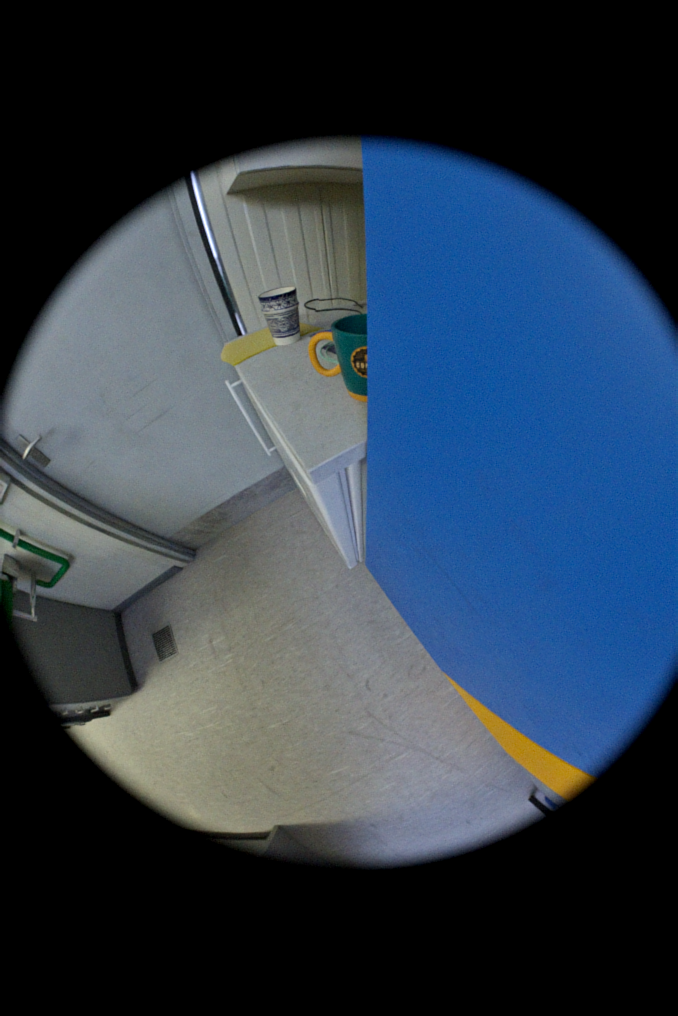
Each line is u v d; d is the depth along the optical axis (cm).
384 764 55.8
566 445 5.4
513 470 8.1
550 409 5.4
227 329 42.0
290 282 40.4
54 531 36.2
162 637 84.4
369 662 80.5
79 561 51.0
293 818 36.8
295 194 19.6
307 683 76.8
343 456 21.7
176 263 23.4
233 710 68.9
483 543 12.7
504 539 10.7
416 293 6.8
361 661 80.9
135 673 71.5
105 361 28.5
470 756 52.5
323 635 87.2
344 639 86.0
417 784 48.1
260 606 94.4
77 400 28.1
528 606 11.0
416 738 61.4
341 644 85.0
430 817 34.7
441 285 5.7
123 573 74.9
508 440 7.6
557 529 7.2
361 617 90.4
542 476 6.9
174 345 39.4
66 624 45.6
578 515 6.0
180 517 85.7
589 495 5.3
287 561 105.1
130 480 56.8
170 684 71.9
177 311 33.2
